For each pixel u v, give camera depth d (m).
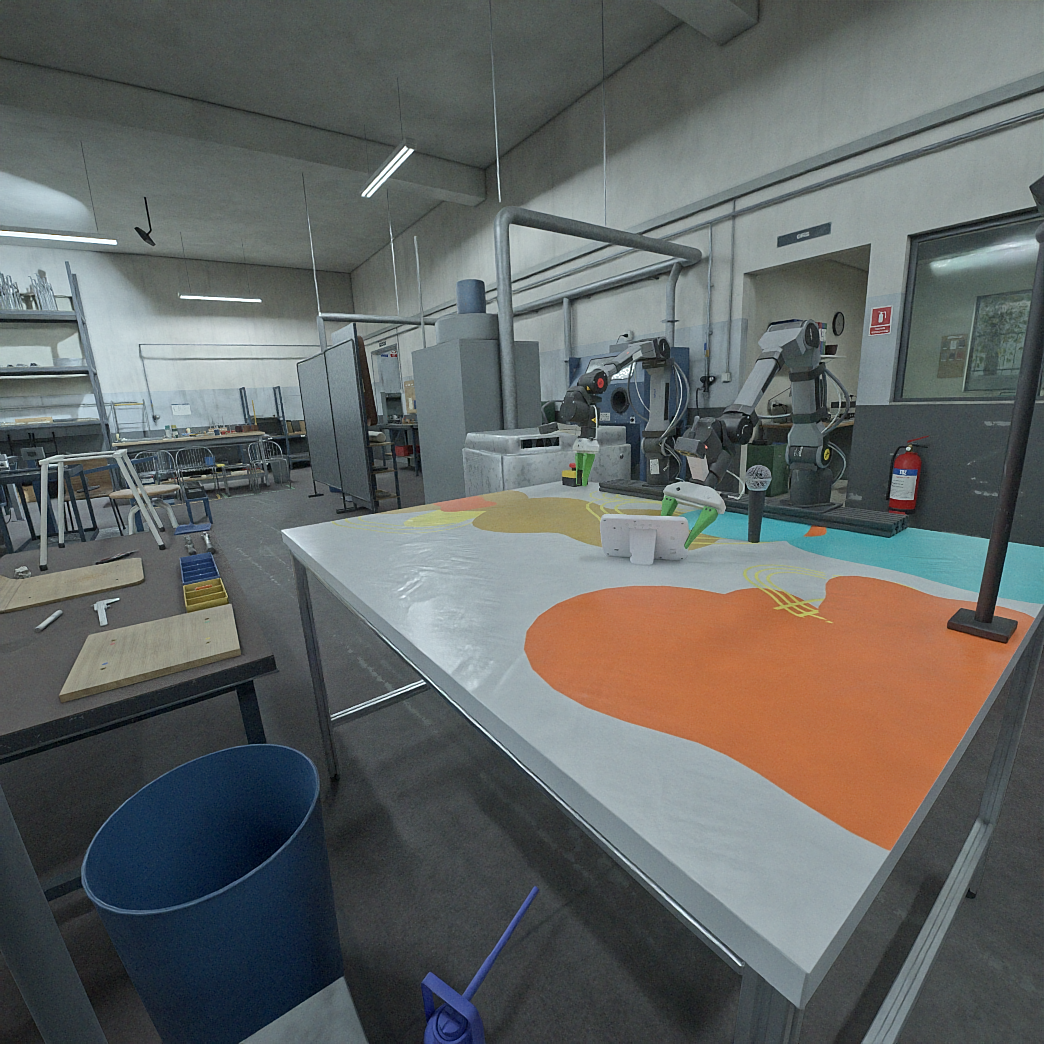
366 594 0.844
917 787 0.376
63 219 6.813
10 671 1.113
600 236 3.349
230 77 4.188
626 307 4.846
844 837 0.338
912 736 0.432
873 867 0.314
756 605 0.721
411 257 8.271
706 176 3.942
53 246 7.804
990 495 2.887
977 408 2.864
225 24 3.587
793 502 1.172
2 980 0.975
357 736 1.735
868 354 3.272
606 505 1.444
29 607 1.508
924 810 0.376
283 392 10.323
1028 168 2.495
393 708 1.890
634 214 4.567
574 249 5.260
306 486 7.748
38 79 3.821
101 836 0.756
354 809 1.412
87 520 5.946
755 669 0.555
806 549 0.958
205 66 4.022
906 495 3.109
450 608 0.769
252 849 0.990
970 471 2.945
